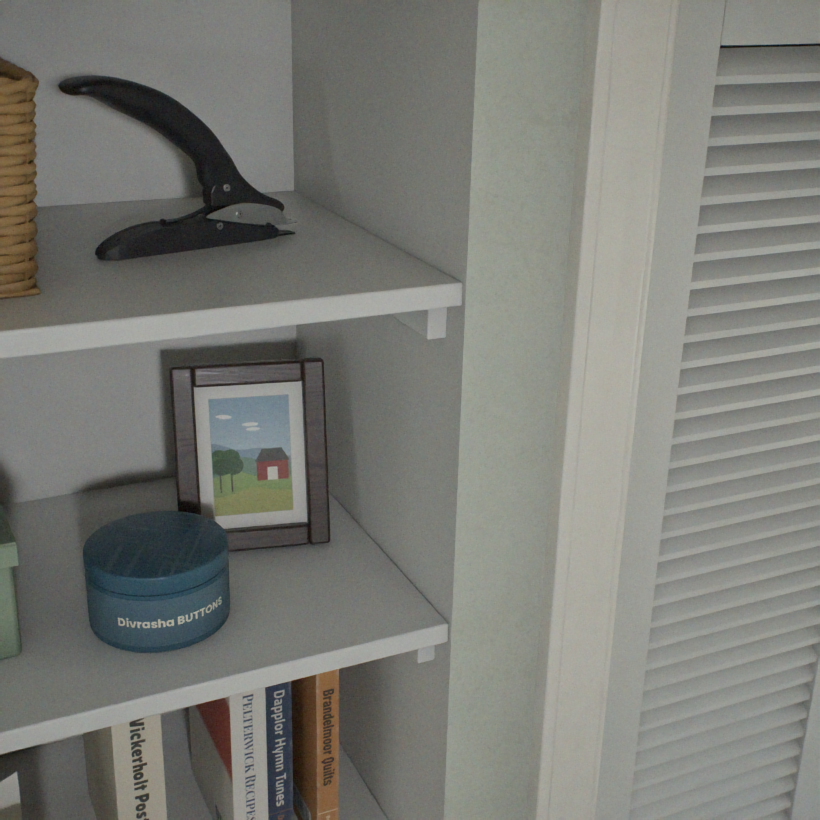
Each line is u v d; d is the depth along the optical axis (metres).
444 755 1.090
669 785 1.296
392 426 1.093
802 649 1.317
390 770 1.231
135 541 1.012
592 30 0.871
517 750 1.124
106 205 1.157
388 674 1.196
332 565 1.129
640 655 1.190
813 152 1.064
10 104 0.795
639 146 0.922
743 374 1.120
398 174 1.001
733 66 0.993
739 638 1.253
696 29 0.952
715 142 1.004
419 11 0.921
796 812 1.404
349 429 1.200
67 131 1.132
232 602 1.062
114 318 0.809
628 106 0.903
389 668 1.191
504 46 0.855
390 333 1.066
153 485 1.288
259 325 0.854
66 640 1.000
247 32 1.172
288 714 1.158
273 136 1.222
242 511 1.149
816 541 1.249
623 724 1.216
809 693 1.339
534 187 0.909
